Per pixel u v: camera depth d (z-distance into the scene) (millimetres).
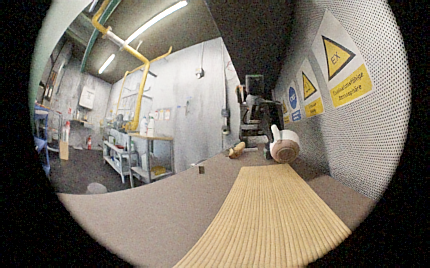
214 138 1119
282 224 57
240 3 241
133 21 1054
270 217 78
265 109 264
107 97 2533
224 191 179
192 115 1294
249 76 352
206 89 1346
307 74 275
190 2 999
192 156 1125
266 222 70
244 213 99
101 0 604
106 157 1323
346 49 97
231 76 1291
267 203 113
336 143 140
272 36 353
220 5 248
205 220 88
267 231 53
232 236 54
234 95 1203
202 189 188
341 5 65
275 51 433
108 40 1183
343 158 105
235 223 78
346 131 113
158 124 1434
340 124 135
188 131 1243
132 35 1247
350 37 78
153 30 1305
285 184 160
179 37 1527
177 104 1424
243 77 668
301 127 356
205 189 189
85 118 1597
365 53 56
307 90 291
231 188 192
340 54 117
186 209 110
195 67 1529
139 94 1405
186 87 1464
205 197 155
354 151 79
